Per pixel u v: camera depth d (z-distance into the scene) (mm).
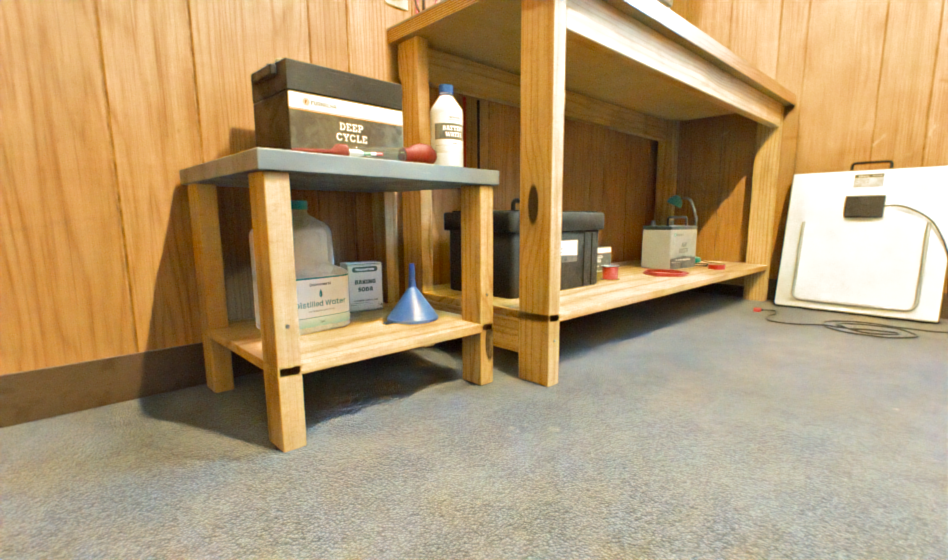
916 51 1720
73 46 858
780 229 2089
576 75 1579
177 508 611
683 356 1277
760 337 1478
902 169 1744
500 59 1418
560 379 1097
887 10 1765
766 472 696
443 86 980
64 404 901
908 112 1753
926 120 1722
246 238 1099
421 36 1238
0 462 727
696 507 612
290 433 757
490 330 1054
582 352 1316
